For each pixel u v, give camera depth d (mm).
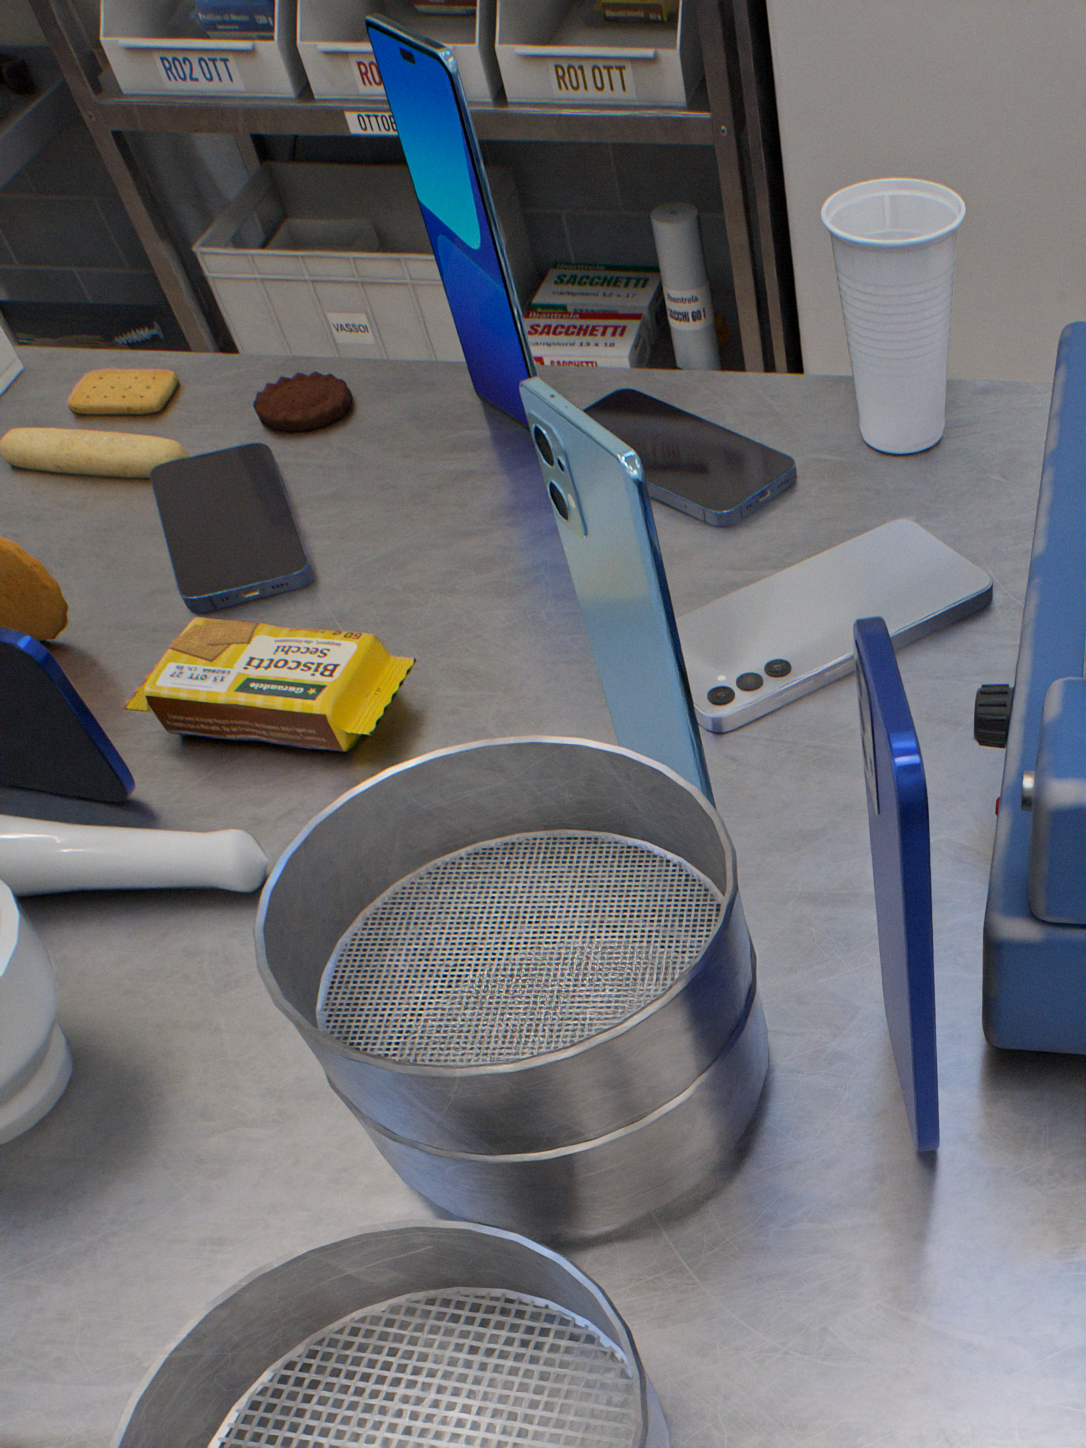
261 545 651
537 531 667
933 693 596
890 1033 486
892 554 635
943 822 553
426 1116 393
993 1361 425
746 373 741
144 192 1807
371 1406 421
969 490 677
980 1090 481
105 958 523
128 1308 442
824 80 1467
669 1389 422
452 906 457
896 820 333
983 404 719
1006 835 448
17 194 2144
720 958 403
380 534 668
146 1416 372
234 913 534
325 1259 398
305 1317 413
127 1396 425
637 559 435
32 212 2164
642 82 1644
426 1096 383
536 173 2041
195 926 531
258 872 530
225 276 1911
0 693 526
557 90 1660
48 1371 430
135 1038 502
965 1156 466
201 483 678
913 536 642
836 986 508
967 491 677
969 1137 470
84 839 518
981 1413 416
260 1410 408
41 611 611
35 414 733
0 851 514
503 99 1683
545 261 2144
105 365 759
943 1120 474
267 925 404
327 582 648
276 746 586
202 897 539
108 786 559
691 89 1669
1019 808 453
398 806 444
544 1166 413
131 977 518
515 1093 382
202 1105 485
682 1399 420
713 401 726
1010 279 1613
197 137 2048
